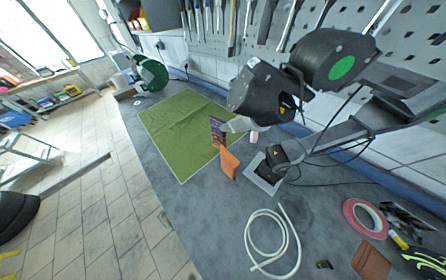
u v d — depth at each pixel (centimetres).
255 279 25.5
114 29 239.5
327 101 38.6
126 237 96.1
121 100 89.3
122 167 144.8
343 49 8.3
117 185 129.0
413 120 16.3
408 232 27.5
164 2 55.7
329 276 24.5
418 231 27.4
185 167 47.2
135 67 92.4
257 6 35.7
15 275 79.0
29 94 232.0
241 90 12.9
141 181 131.3
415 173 30.2
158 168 47.6
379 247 26.7
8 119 200.3
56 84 254.5
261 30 36.6
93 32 250.5
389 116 19.0
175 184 42.9
